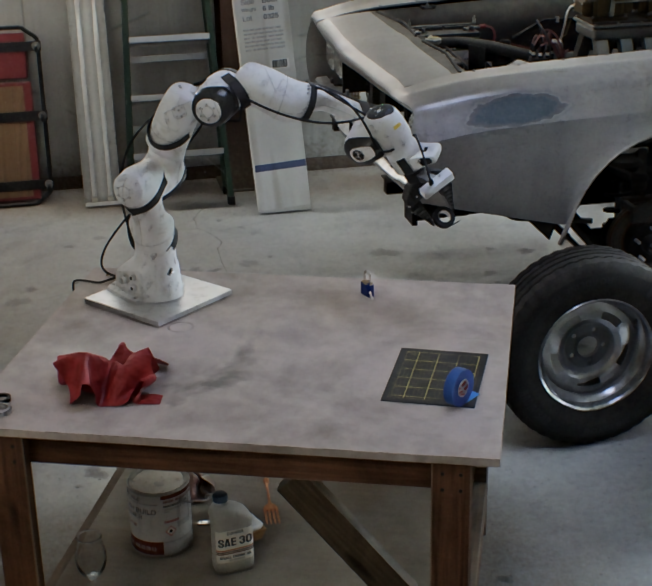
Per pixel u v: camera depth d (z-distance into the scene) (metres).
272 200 6.898
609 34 5.214
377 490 3.883
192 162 7.496
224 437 2.995
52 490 4.363
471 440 2.962
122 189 3.525
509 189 4.449
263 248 6.448
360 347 3.432
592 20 5.205
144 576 3.499
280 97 3.381
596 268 4.339
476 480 3.956
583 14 5.215
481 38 5.764
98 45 6.975
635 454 4.516
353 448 2.937
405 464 2.978
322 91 3.454
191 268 6.216
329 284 3.840
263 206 6.895
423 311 3.644
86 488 4.372
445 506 2.957
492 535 4.069
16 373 3.324
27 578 3.211
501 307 3.660
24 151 7.063
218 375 3.293
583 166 4.465
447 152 4.374
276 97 3.381
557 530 4.088
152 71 7.257
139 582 3.474
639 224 4.832
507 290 3.774
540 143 4.410
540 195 4.476
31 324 5.638
